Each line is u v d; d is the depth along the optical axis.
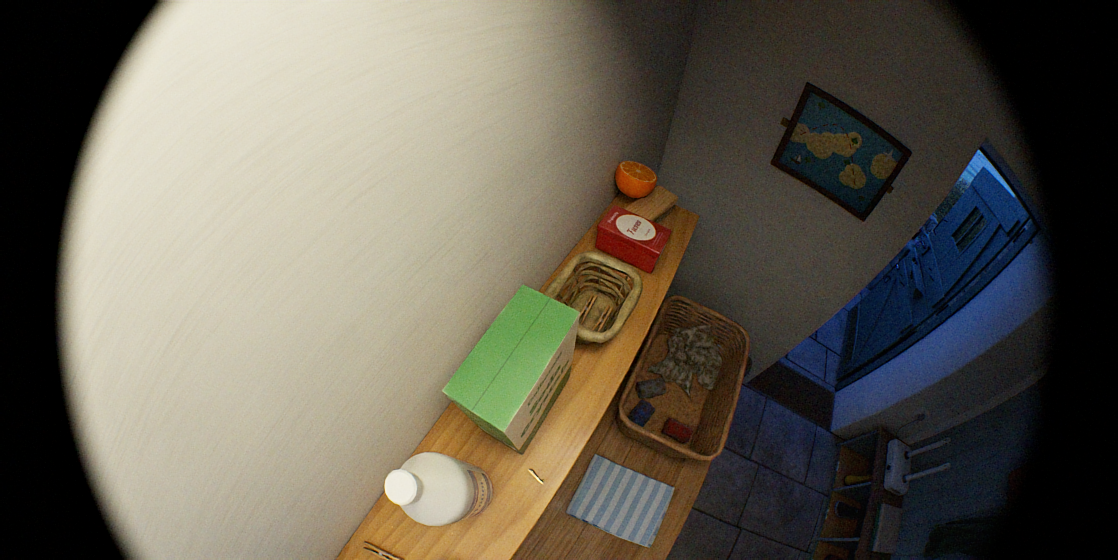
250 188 0.111
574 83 0.353
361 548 0.330
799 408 1.772
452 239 0.314
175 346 0.089
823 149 0.708
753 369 1.735
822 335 2.117
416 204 0.245
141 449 0.059
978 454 0.474
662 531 0.722
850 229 0.827
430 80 0.185
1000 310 0.442
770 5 0.484
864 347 1.674
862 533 0.881
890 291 1.585
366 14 0.110
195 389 0.106
